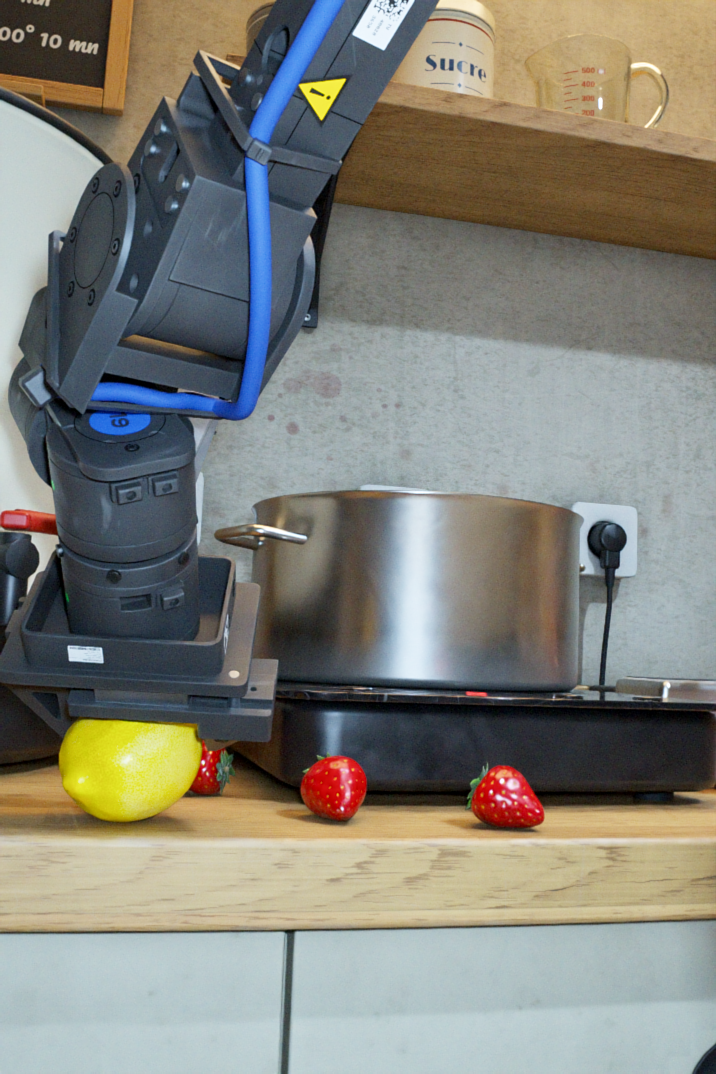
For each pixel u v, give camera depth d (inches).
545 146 38.57
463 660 26.51
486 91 40.10
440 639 26.47
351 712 21.89
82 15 42.36
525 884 18.57
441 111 36.53
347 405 43.64
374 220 44.89
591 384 46.46
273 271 14.01
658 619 45.93
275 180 13.40
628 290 47.46
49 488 24.75
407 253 45.07
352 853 17.90
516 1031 19.18
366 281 44.48
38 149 24.55
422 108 36.37
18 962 17.29
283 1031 18.83
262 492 42.37
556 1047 19.32
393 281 44.77
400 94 36.22
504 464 45.02
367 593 26.81
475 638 26.65
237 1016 18.03
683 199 42.37
